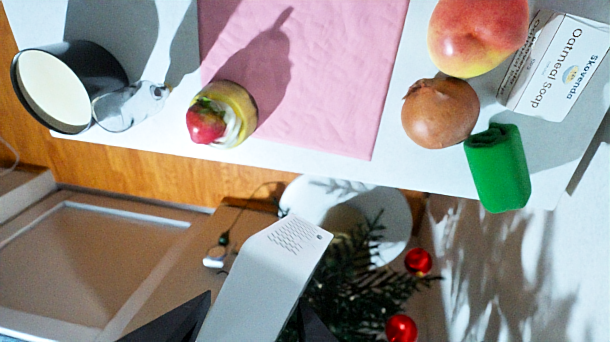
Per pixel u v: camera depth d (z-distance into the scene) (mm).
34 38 395
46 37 392
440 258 940
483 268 630
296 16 334
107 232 1384
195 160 1373
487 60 264
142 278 1193
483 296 610
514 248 521
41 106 375
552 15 270
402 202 812
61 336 956
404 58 338
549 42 280
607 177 344
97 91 357
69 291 1120
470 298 671
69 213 1469
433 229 1076
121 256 1276
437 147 311
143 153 1400
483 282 620
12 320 984
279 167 431
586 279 353
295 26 339
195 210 1513
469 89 294
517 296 489
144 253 1299
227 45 361
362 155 402
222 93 354
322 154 411
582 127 342
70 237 1342
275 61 361
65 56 337
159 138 440
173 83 395
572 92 296
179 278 1056
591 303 340
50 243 1304
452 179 399
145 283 1144
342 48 343
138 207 1503
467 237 745
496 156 319
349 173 418
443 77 308
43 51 329
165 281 1041
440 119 289
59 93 361
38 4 372
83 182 1551
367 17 324
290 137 406
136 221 1458
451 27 256
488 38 252
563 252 398
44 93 365
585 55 280
